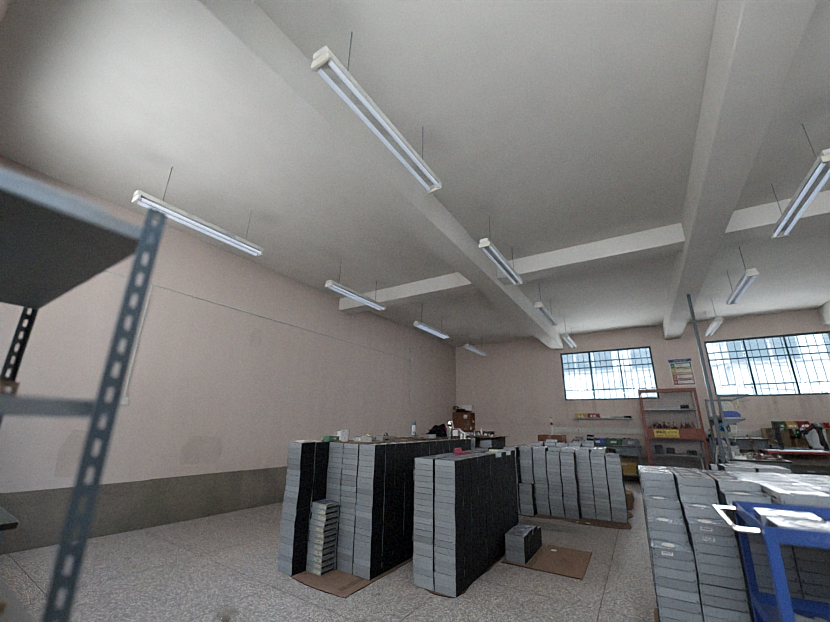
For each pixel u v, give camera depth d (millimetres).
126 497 3543
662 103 2496
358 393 6781
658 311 7064
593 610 2220
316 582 2537
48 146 3003
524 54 2193
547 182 3370
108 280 3686
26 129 2817
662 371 7818
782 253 4592
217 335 4611
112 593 2267
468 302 6782
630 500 4970
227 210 3934
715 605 1509
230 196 3683
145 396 3824
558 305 6840
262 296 5279
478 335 9299
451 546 2456
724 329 7408
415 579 2539
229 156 3114
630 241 4197
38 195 534
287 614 2113
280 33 2064
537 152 2999
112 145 2993
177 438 4032
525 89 2429
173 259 4276
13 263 754
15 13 1972
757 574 1431
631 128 2722
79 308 3449
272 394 5184
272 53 1989
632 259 4359
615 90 2412
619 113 2593
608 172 3211
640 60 2202
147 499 3692
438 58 2233
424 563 2528
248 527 3809
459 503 2583
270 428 5073
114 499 3458
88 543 3132
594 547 3395
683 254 4133
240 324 4911
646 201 3610
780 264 4904
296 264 5280
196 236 4512
